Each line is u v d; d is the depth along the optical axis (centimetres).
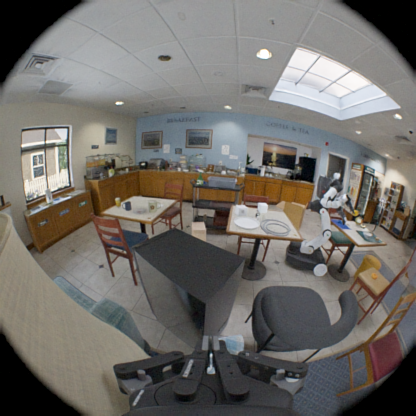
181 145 439.2
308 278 166.2
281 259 210.4
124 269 166.3
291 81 213.0
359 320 79.8
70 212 205.7
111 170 319.5
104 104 236.9
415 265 60.7
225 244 247.3
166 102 299.8
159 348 82.3
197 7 38.6
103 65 96.7
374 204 321.9
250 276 174.6
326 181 150.2
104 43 56.7
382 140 187.4
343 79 138.2
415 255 71.5
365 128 189.2
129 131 408.7
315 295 83.5
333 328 36.4
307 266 177.2
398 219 245.6
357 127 210.0
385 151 240.0
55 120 148.8
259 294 92.2
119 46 72.0
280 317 48.9
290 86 218.6
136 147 461.8
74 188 248.1
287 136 378.5
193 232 225.3
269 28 56.9
